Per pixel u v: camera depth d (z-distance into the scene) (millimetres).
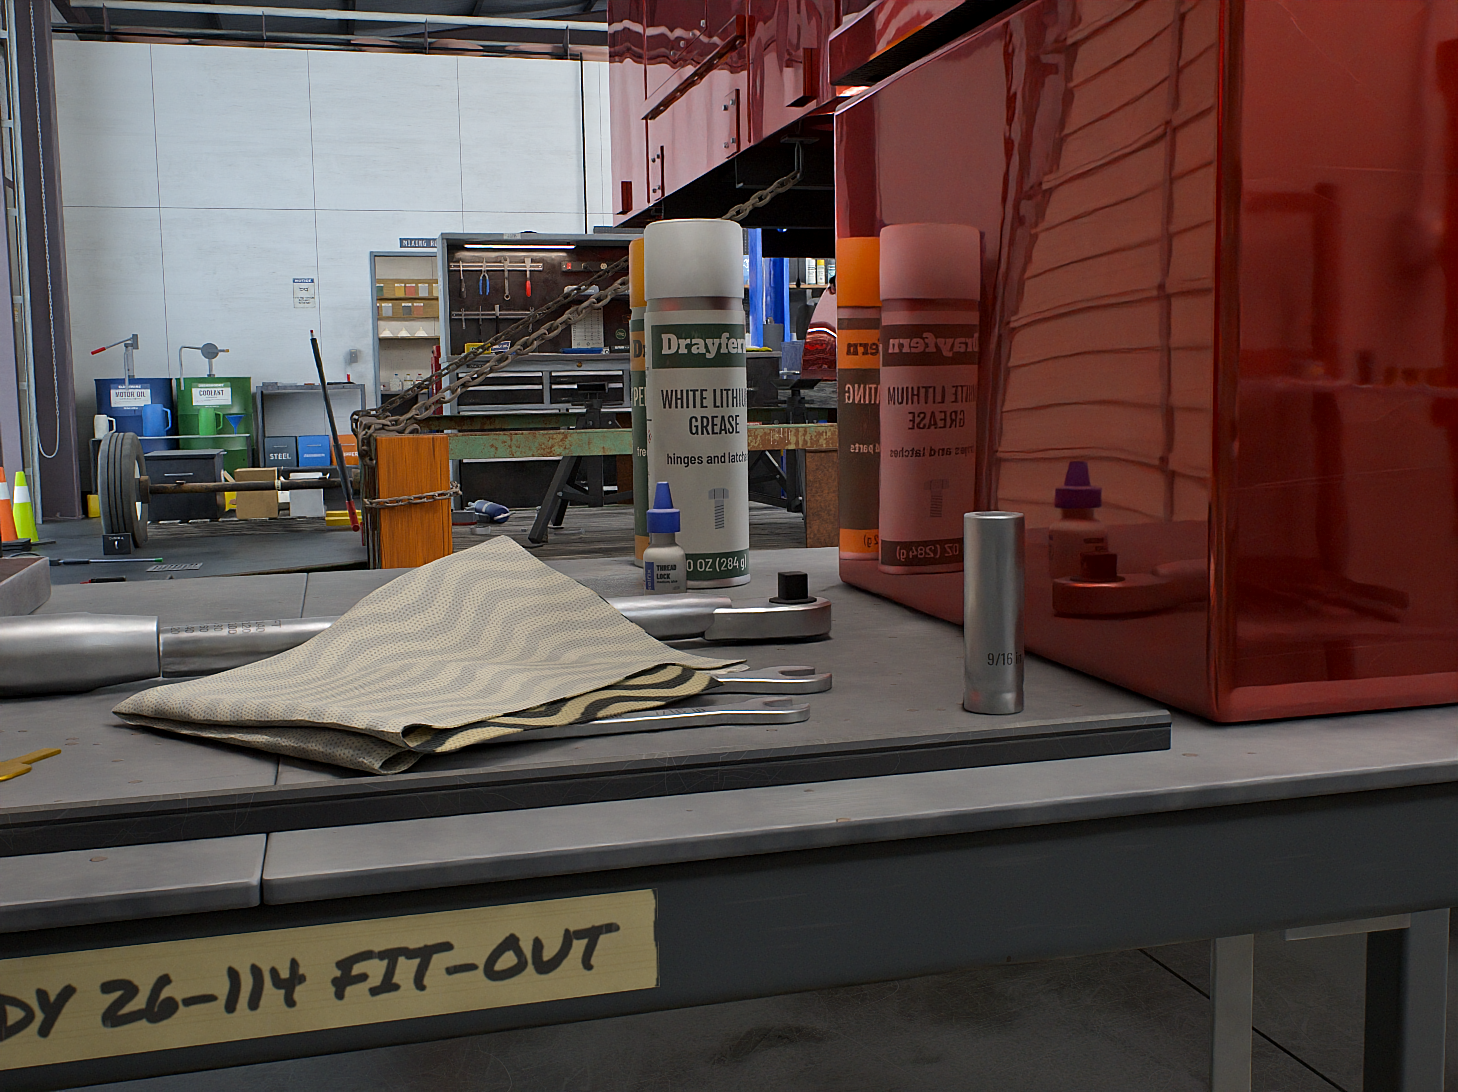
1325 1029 2067
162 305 11917
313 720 496
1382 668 546
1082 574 621
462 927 413
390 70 12207
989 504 707
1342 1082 1911
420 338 16407
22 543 8682
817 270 13188
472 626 662
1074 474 624
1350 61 518
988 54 687
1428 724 534
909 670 651
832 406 4916
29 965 384
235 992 398
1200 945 2379
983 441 711
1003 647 558
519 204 12587
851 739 475
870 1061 1994
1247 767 480
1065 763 489
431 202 12394
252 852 410
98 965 388
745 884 435
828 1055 2014
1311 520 532
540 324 7681
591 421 4087
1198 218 527
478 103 12418
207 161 11903
